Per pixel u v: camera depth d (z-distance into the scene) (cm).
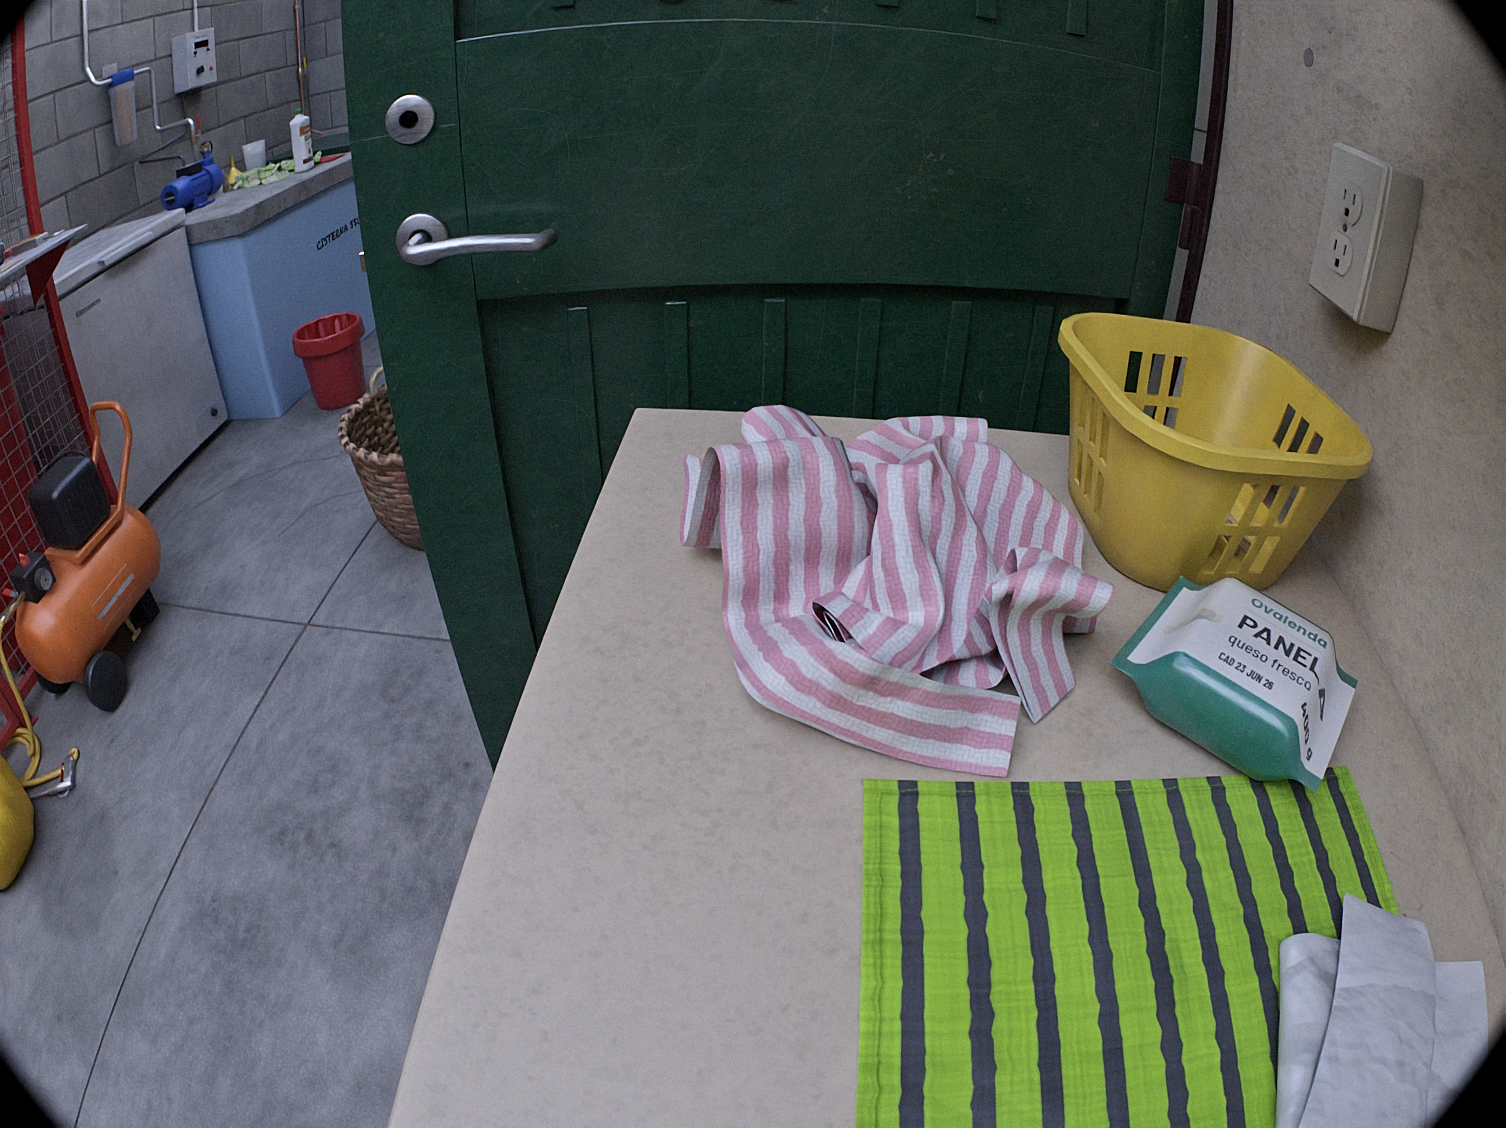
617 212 69.5
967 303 79.0
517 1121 23.2
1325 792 33.9
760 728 39.4
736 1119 23.9
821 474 42.1
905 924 30.6
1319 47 41.7
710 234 71.7
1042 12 60.5
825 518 42.6
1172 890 30.7
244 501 213.0
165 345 207.3
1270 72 50.5
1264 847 31.8
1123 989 27.1
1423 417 38.0
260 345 237.4
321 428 247.3
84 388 171.7
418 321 73.5
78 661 133.8
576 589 47.5
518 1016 26.9
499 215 68.3
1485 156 26.6
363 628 171.8
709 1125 23.7
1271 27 48.0
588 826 34.6
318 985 103.4
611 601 46.7
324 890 118.2
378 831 129.5
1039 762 37.3
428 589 183.0
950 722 37.0
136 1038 85.9
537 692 41.0
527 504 89.5
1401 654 39.9
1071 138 67.2
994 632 38.9
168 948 102.2
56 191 182.7
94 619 138.9
